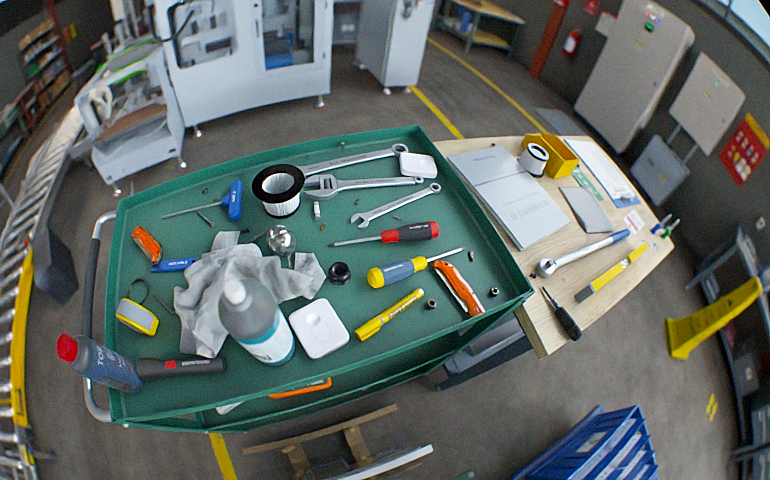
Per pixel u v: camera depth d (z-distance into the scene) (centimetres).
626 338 138.7
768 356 75.6
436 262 51.7
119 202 48.6
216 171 57.0
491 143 80.4
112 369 27.5
